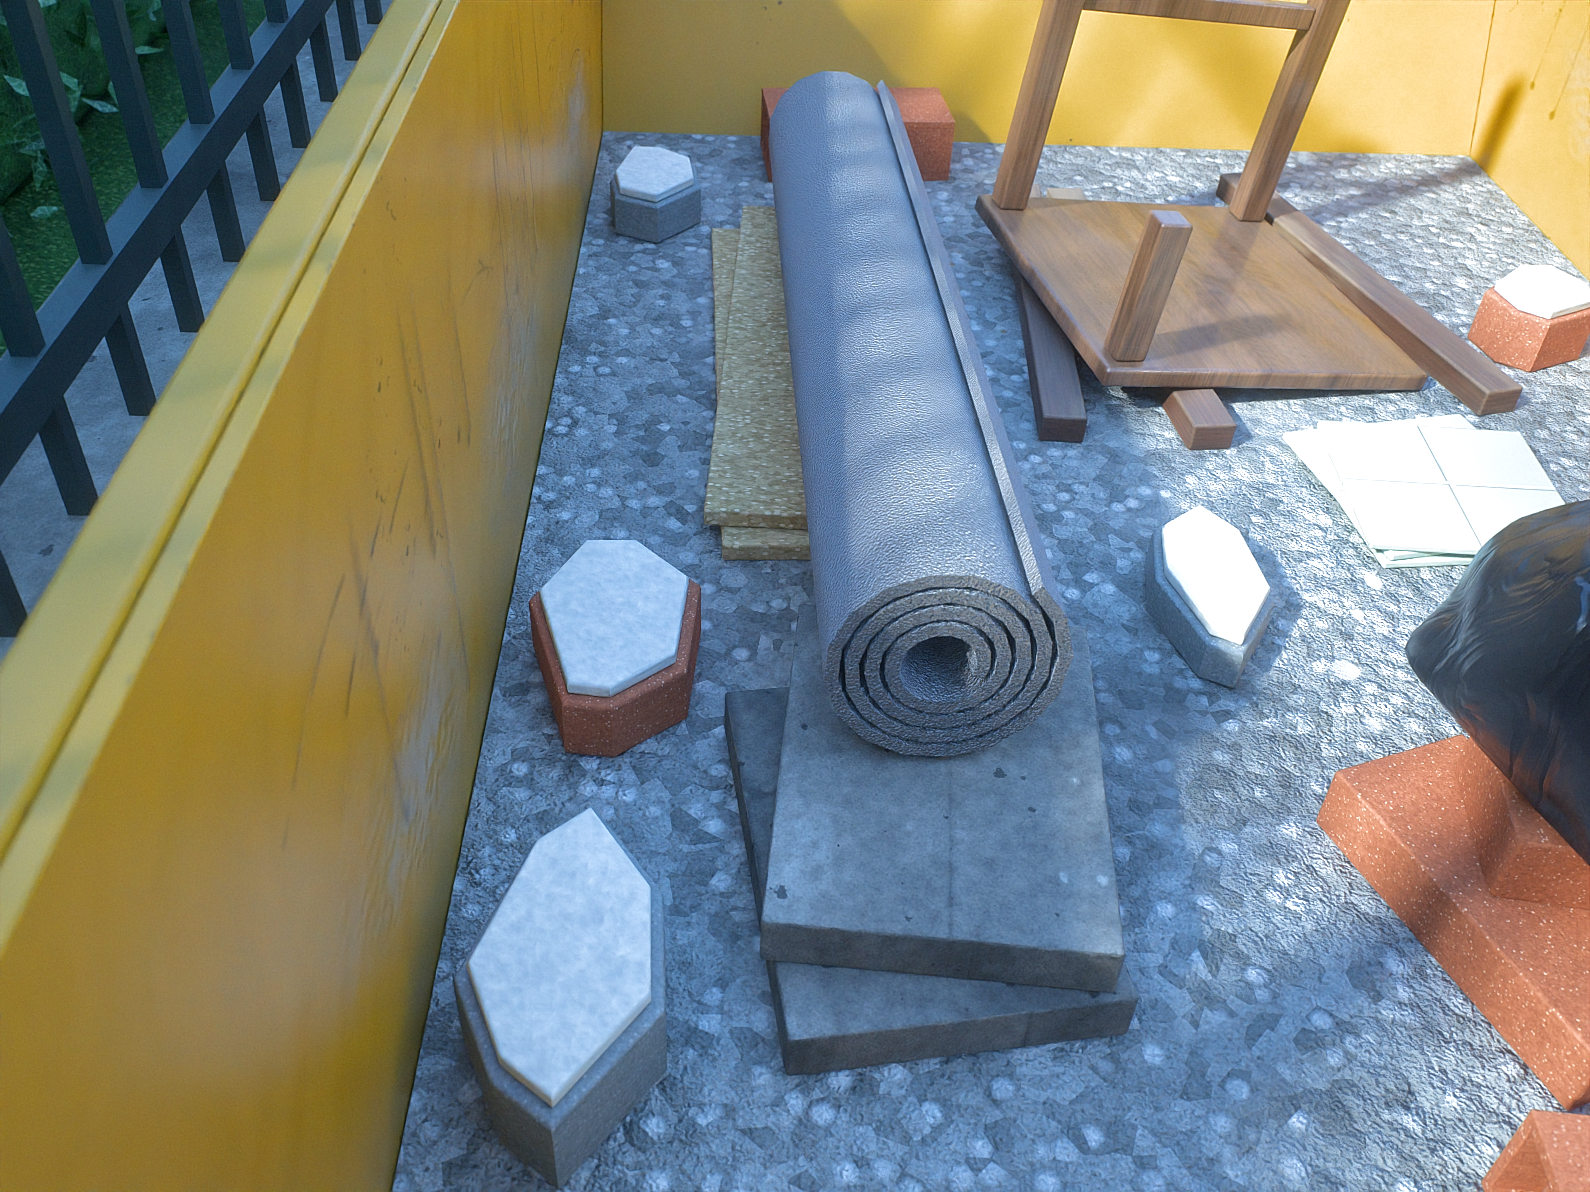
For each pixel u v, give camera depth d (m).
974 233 1.766
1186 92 1.981
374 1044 0.761
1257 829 1.034
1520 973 0.882
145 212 0.930
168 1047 0.479
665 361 1.502
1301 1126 0.855
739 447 1.320
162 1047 0.474
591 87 1.809
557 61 1.464
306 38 1.263
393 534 0.783
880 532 0.917
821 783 0.943
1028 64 1.578
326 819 0.661
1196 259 1.639
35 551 0.833
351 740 0.703
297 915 0.619
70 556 0.484
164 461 0.527
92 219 0.856
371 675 0.740
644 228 1.701
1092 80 1.972
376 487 0.744
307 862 0.633
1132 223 1.691
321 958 0.658
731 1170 0.819
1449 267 1.746
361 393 0.711
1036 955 0.855
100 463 0.902
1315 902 0.985
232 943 0.539
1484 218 1.859
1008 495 0.962
